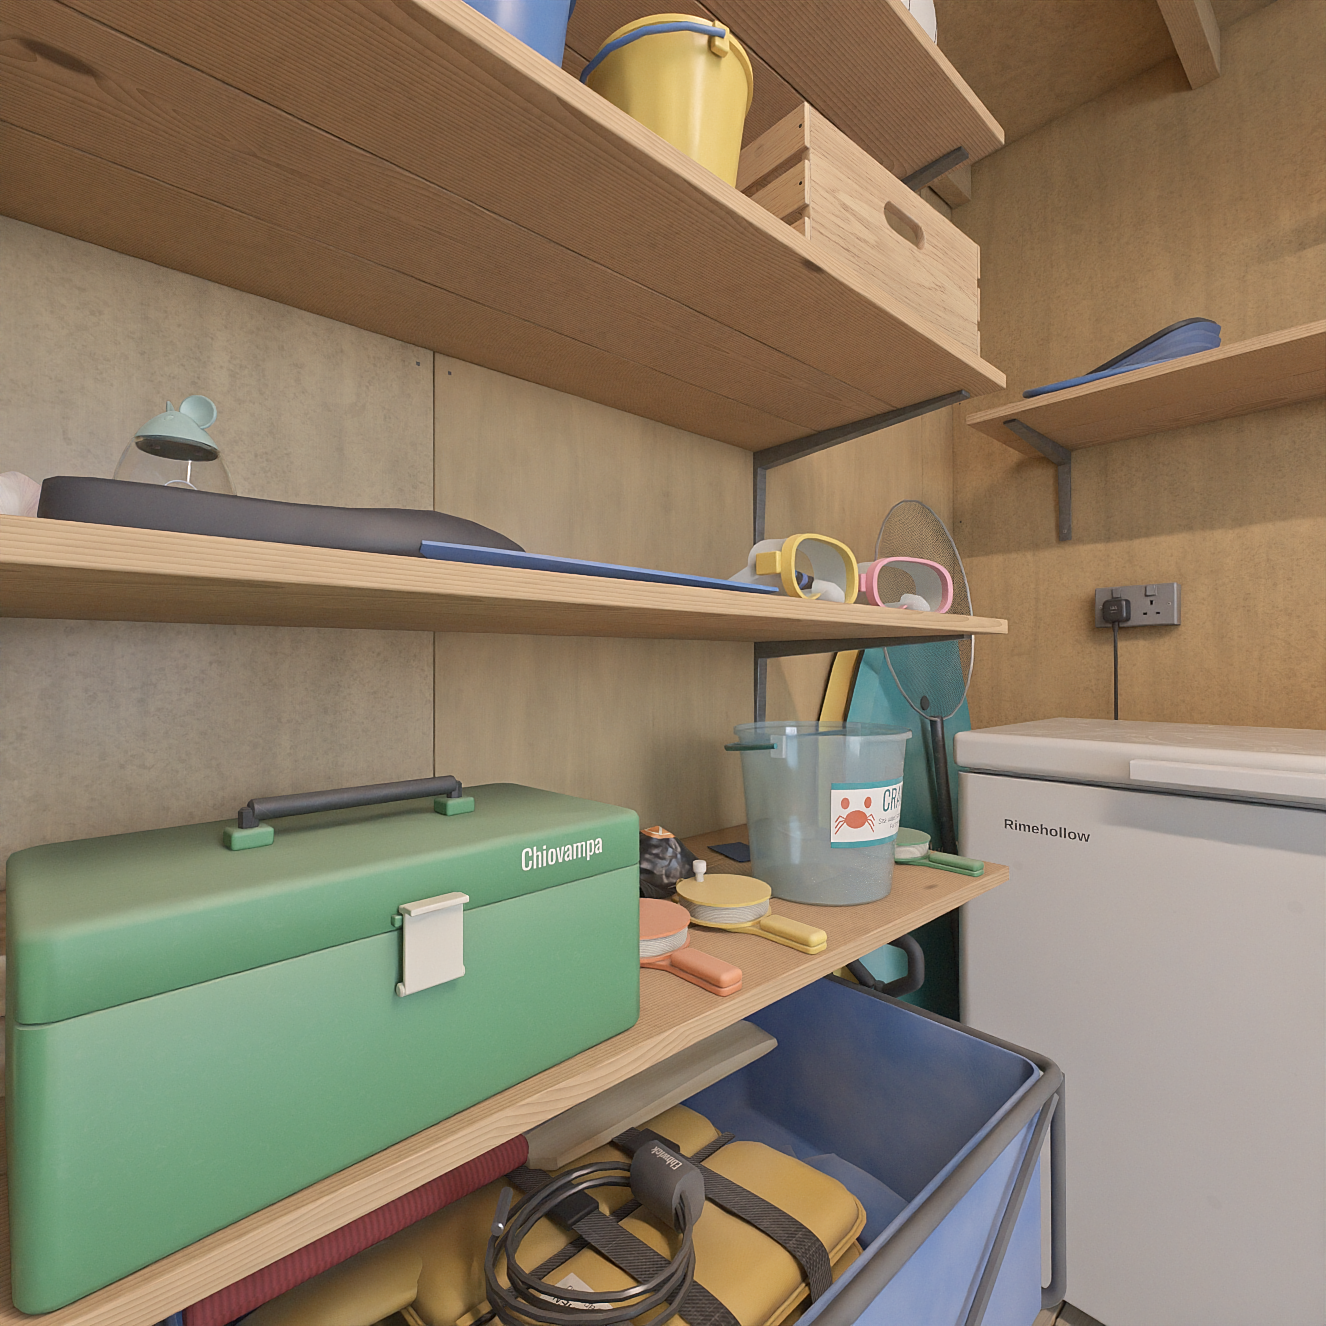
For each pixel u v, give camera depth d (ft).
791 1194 2.264
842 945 2.247
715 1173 2.360
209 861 1.308
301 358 2.433
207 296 2.246
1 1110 1.422
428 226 1.972
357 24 1.352
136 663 2.115
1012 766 3.433
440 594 1.344
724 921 2.344
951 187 5.522
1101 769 3.144
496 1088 1.456
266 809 1.431
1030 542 5.340
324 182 1.792
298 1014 1.189
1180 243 4.644
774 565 2.225
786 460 3.938
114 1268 1.013
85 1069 0.992
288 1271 1.951
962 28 4.464
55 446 1.994
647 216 1.932
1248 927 2.772
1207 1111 2.868
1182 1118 2.930
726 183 1.887
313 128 1.614
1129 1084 3.072
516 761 2.997
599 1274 1.982
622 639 3.397
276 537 1.324
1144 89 4.797
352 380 2.548
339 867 1.266
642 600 1.673
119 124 1.599
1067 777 3.270
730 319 2.507
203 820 2.228
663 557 3.584
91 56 1.421
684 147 1.974
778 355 2.799
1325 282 4.122
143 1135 1.038
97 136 1.635
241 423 2.308
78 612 1.752
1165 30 4.483
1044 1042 3.331
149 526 1.210
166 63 1.438
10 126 1.605
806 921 2.459
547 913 1.548
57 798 1.991
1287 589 4.244
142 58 1.426
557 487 3.149
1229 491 4.451
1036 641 5.306
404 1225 2.173
